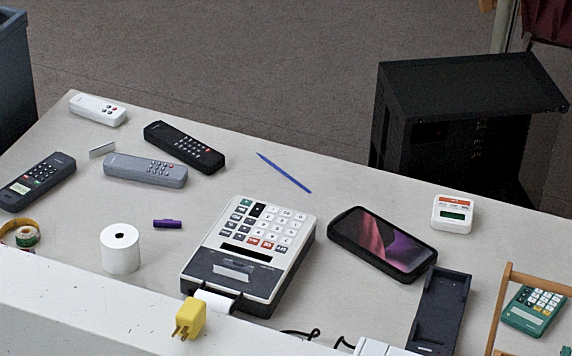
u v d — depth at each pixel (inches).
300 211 68.78
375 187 71.10
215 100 132.23
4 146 77.47
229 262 62.11
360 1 154.65
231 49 142.38
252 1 153.52
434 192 70.88
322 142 125.74
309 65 139.74
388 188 71.06
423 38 146.54
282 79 136.73
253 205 66.52
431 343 58.92
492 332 52.62
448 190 71.11
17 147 73.36
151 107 130.49
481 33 148.23
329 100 133.12
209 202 69.20
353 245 65.12
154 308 54.68
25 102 78.69
